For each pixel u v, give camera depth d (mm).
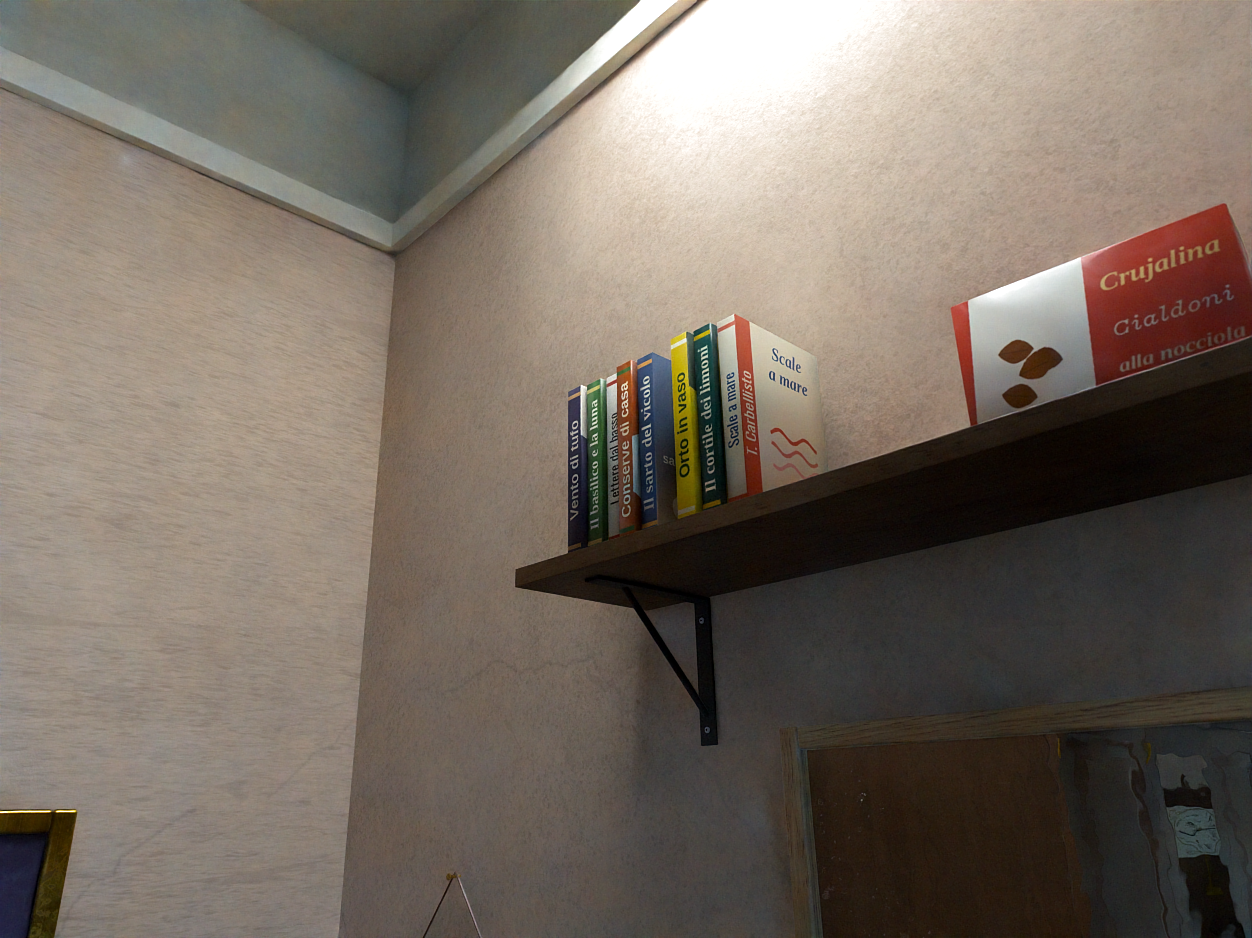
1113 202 773
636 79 1363
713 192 1168
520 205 1536
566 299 1364
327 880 1434
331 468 1639
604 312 1284
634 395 933
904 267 918
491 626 1310
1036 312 662
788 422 873
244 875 1353
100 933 1210
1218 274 584
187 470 1459
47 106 1459
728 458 822
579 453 974
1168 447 596
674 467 904
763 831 886
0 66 1406
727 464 821
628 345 1225
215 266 1590
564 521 1239
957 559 802
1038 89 852
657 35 1348
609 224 1326
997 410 663
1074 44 835
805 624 906
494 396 1453
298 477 1589
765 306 1051
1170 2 777
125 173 1523
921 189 925
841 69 1049
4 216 1373
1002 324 678
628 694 1069
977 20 923
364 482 1678
